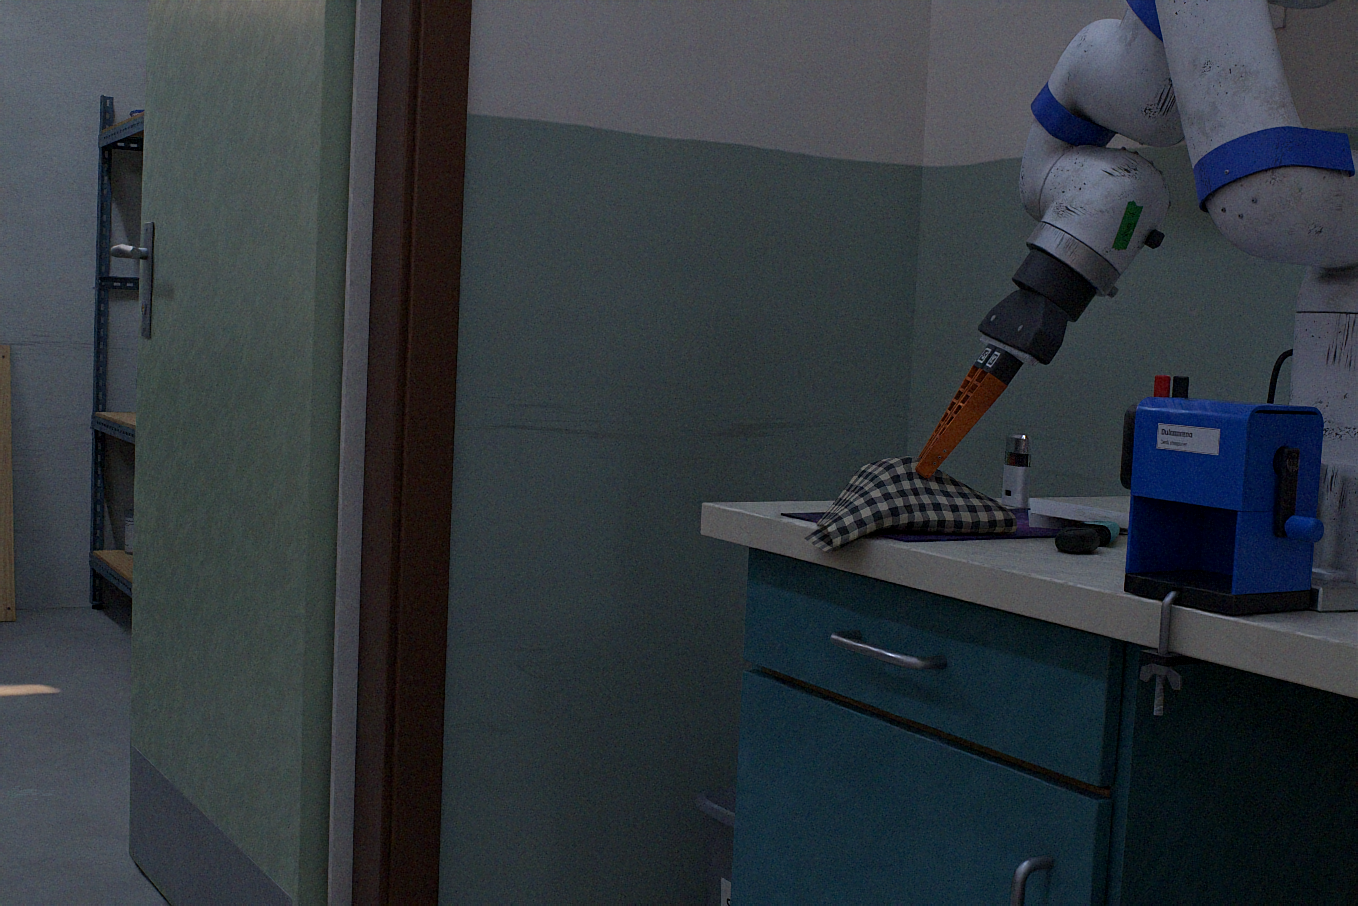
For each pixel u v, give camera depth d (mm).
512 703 1910
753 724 1481
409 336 1792
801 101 2041
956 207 2089
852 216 2097
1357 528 1015
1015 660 1181
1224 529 1057
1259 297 1673
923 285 2147
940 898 1252
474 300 1839
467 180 1822
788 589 1433
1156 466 1018
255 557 2084
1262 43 1012
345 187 1908
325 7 1875
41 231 4723
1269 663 938
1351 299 1057
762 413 2053
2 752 3246
